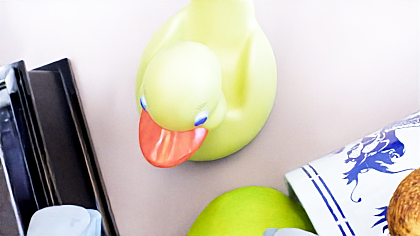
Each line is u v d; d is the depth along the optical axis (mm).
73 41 290
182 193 274
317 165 207
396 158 188
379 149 196
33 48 292
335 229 177
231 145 243
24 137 230
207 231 219
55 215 103
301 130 273
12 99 233
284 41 280
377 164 190
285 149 273
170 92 192
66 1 294
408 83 271
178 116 196
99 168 278
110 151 280
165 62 194
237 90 239
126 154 279
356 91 273
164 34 237
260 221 212
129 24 289
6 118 237
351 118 272
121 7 290
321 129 272
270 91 242
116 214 276
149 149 209
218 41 240
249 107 237
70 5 293
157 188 276
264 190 231
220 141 240
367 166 191
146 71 201
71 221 101
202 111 200
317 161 212
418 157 185
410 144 191
